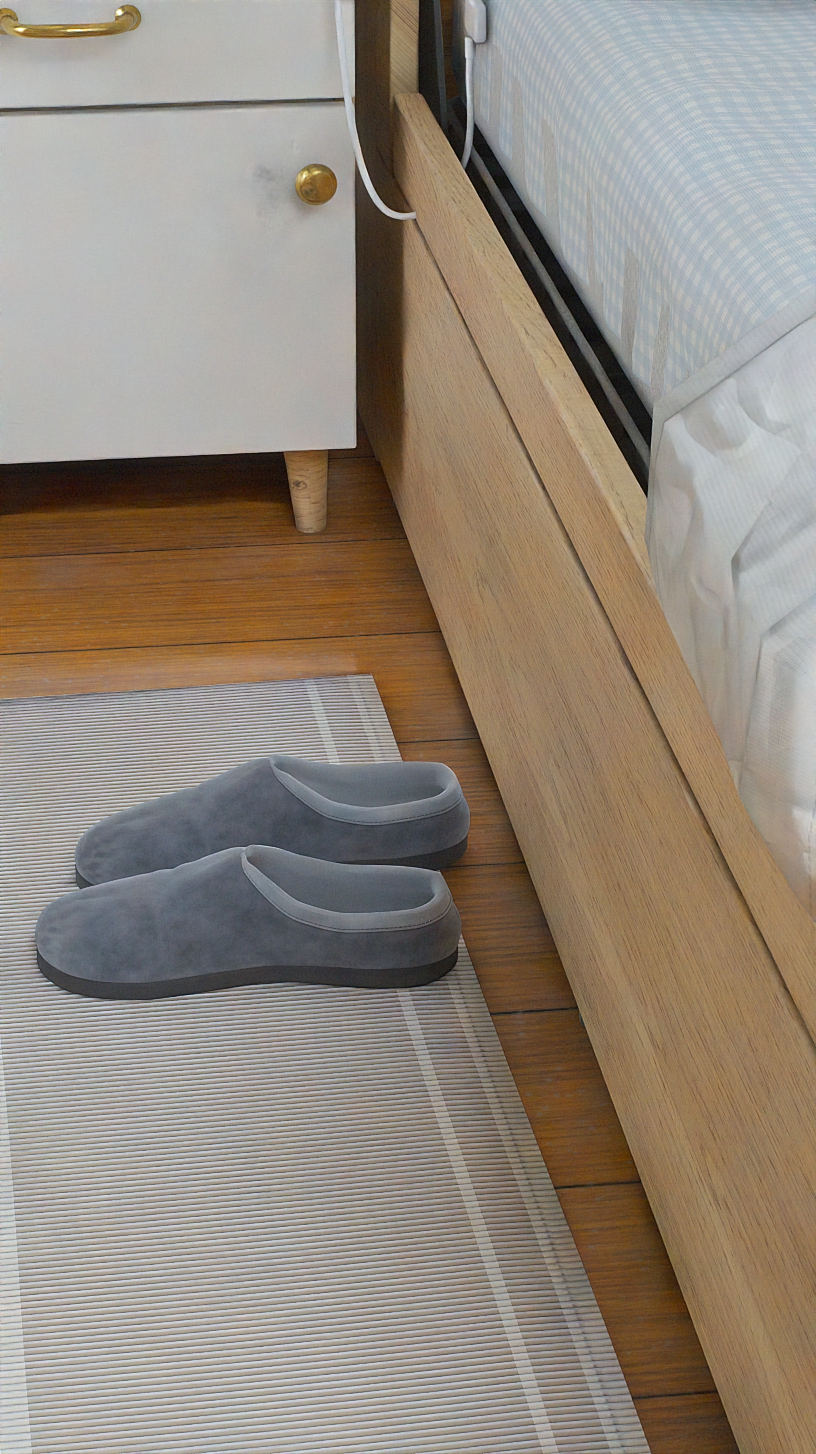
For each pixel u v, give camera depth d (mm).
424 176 2523
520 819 2230
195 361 2669
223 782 2191
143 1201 1856
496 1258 1805
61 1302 1766
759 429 1276
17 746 2396
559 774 2062
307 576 2712
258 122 2590
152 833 2161
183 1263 1800
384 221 2786
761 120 2017
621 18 2254
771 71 2115
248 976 2071
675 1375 1722
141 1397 1691
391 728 2444
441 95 2649
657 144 2023
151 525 2814
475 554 2368
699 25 2234
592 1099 1971
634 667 1798
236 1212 1846
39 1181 1874
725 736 1234
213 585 2693
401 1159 1896
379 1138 1916
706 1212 1689
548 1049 2024
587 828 1973
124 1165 1889
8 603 2657
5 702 2469
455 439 2437
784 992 1498
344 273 2654
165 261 2628
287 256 2641
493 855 2259
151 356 2662
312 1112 1942
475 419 2331
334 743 2403
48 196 2592
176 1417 1675
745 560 1225
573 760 2008
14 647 2577
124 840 2160
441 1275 1790
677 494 1304
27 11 2526
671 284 1895
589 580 1940
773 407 1280
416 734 2435
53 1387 1698
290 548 2767
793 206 1838
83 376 2661
